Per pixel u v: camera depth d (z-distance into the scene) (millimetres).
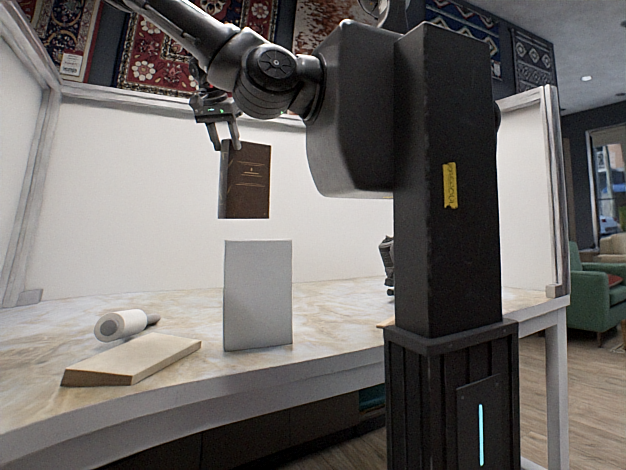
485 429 466
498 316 538
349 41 596
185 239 1268
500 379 497
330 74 609
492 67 3585
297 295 1238
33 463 417
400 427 470
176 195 1276
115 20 1724
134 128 1221
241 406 561
